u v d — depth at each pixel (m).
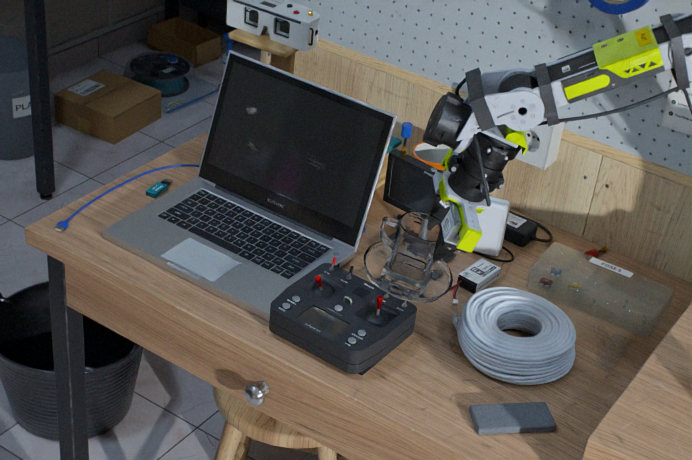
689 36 1.369
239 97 1.902
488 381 1.621
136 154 3.501
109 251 1.781
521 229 1.910
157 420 2.555
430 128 1.477
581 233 1.963
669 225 1.864
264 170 1.896
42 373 2.307
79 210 1.860
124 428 2.523
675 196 1.836
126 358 2.375
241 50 4.197
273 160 1.885
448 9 1.917
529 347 1.601
